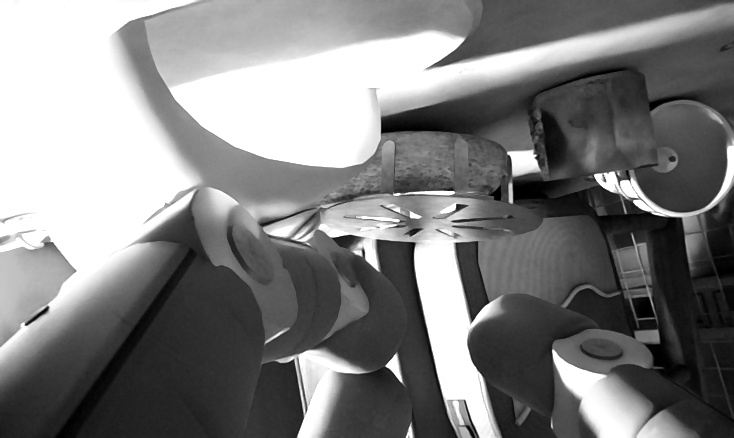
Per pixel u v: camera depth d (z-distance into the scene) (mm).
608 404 85
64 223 155
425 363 414
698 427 74
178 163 130
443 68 218
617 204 1304
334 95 186
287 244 75
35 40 145
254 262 57
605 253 534
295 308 61
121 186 137
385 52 162
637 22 211
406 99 243
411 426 397
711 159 347
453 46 156
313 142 193
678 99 325
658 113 347
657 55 252
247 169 135
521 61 227
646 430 78
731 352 3471
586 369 91
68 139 137
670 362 970
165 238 52
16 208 228
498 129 322
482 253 411
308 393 487
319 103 191
